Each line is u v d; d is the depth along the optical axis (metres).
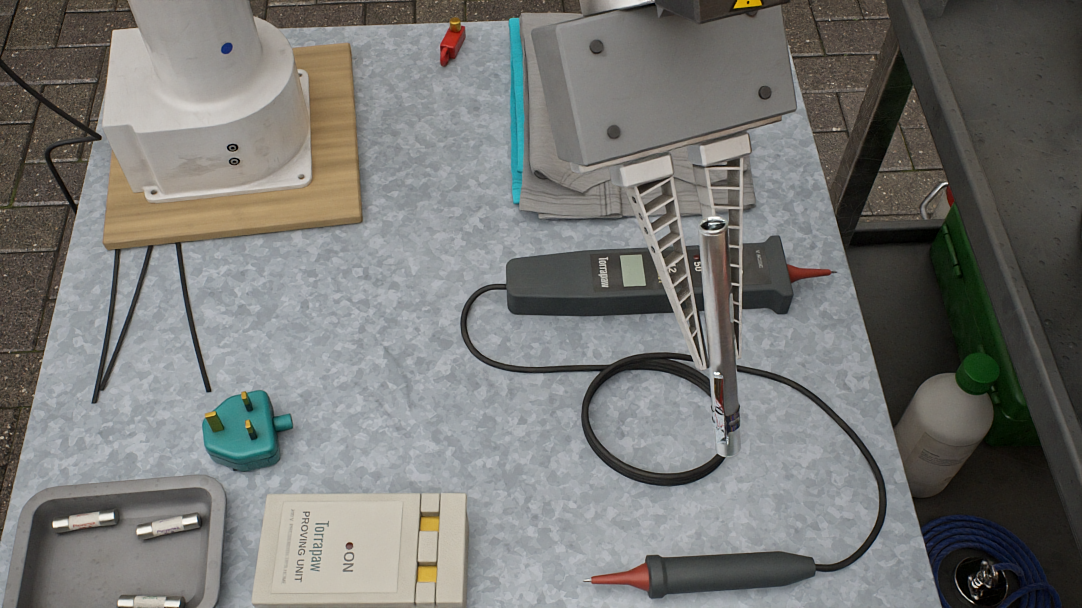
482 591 0.678
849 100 2.034
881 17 2.168
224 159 0.812
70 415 0.745
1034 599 0.969
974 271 1.073
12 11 2.154
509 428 0.743
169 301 0.799
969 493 1.032
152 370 0.766
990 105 0.837
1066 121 0.828
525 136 0.864
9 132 1.971
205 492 0.695
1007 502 1.027
